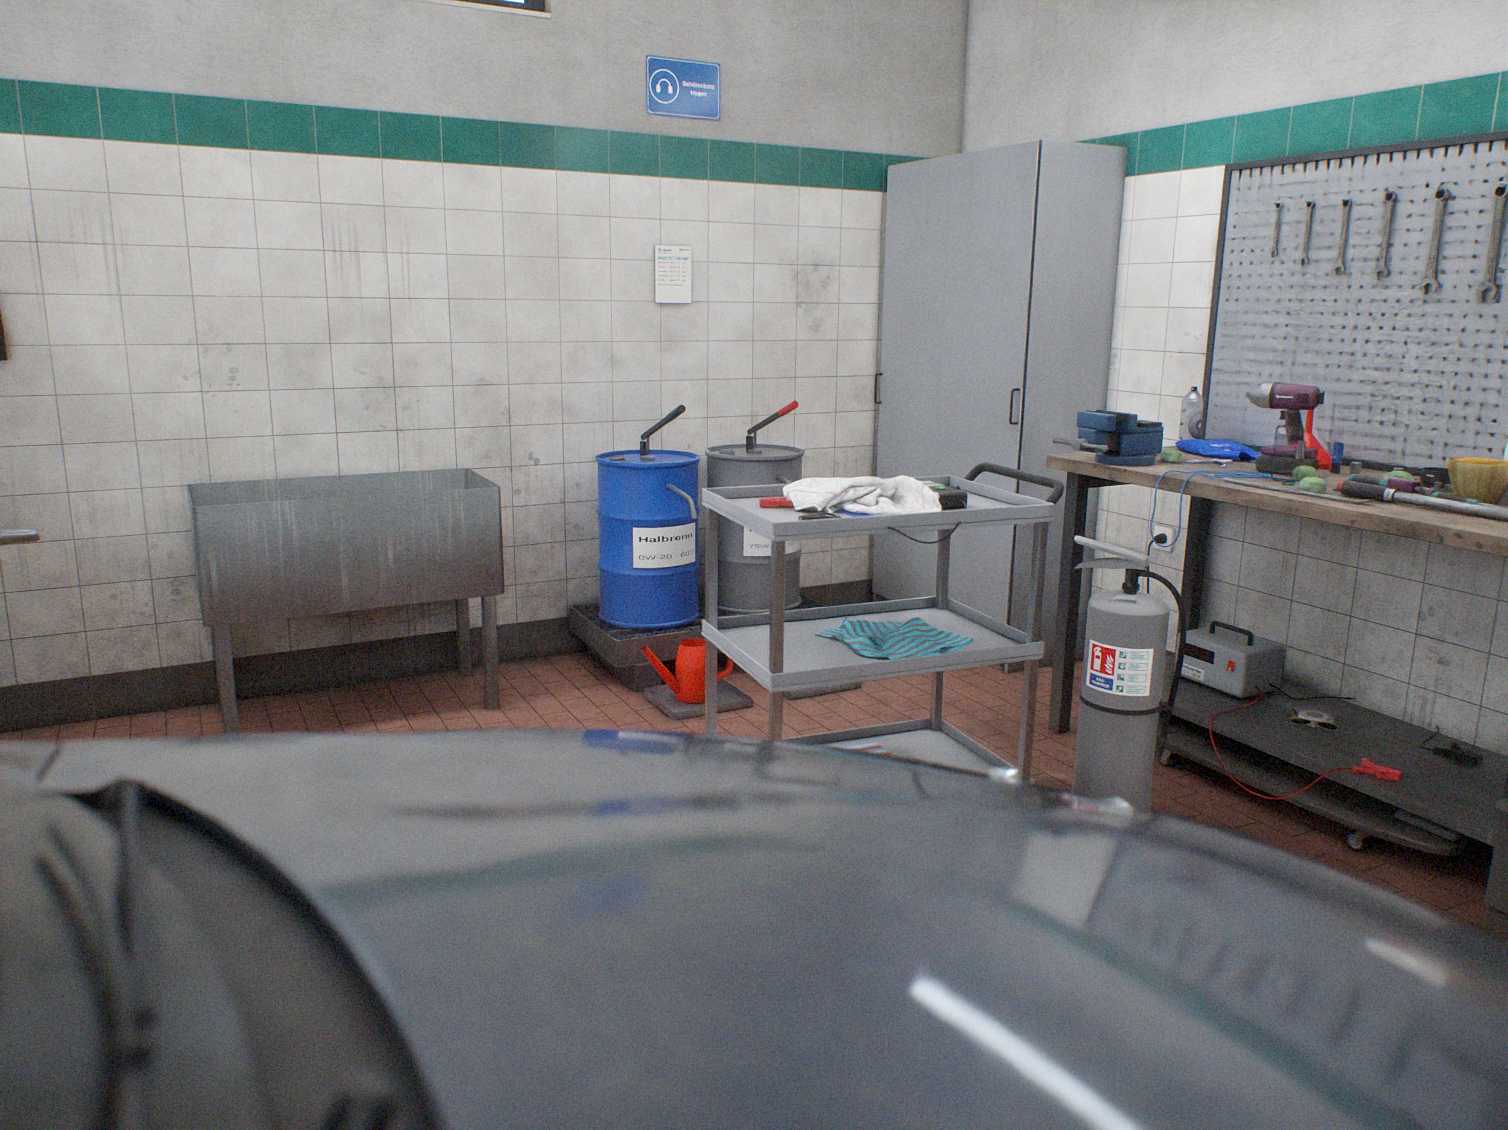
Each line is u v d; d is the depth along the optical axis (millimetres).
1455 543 2363
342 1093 549
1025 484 4016
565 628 4308
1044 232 3828
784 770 1270
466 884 834
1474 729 3043
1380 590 3245
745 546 4121
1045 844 1057
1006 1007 743
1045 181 3786
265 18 3442
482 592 3621
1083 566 2913
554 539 4215
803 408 4609
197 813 932
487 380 3976
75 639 3531
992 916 874
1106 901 933
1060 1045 707
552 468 4155
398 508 3441
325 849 868
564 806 1047
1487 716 3010
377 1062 637
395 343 3805
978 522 2473
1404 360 3097
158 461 3540
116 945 615
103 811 967
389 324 3783
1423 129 3017
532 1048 635
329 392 3737
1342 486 2737
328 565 3378
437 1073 598
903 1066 667
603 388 4186
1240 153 3524
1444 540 2383
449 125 3745
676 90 4093
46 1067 521
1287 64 3362
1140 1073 688
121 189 3349
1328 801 2906
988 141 4572
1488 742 3014
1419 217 3025
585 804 1059
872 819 1066
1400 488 2818
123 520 3527
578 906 819
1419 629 3153
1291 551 3493
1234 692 3334
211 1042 584
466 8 3705
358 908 770
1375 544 3246
